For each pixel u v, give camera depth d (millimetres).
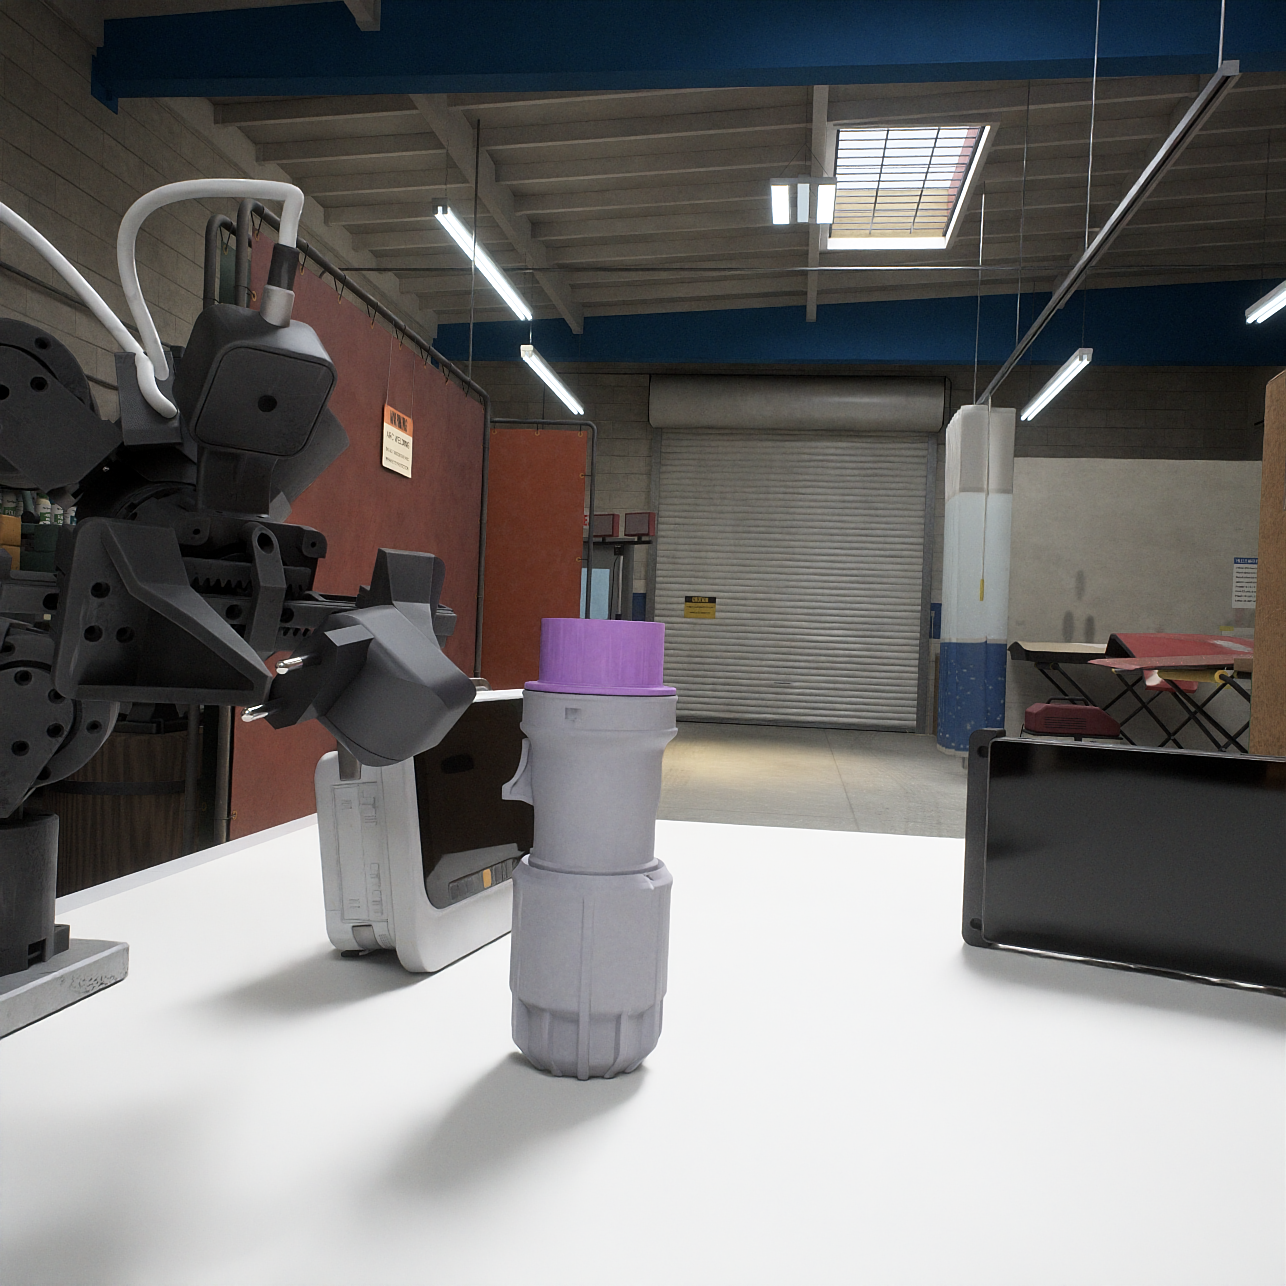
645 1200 326
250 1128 363
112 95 6643
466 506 4283
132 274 455
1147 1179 354
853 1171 350
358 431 3224
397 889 524
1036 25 5907
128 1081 397
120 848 3171
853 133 9167
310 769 2992
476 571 4447
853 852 908
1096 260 10292
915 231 10208
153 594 367
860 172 9898
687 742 10509
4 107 5851
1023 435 12899
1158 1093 425
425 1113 379
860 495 13082
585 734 403
